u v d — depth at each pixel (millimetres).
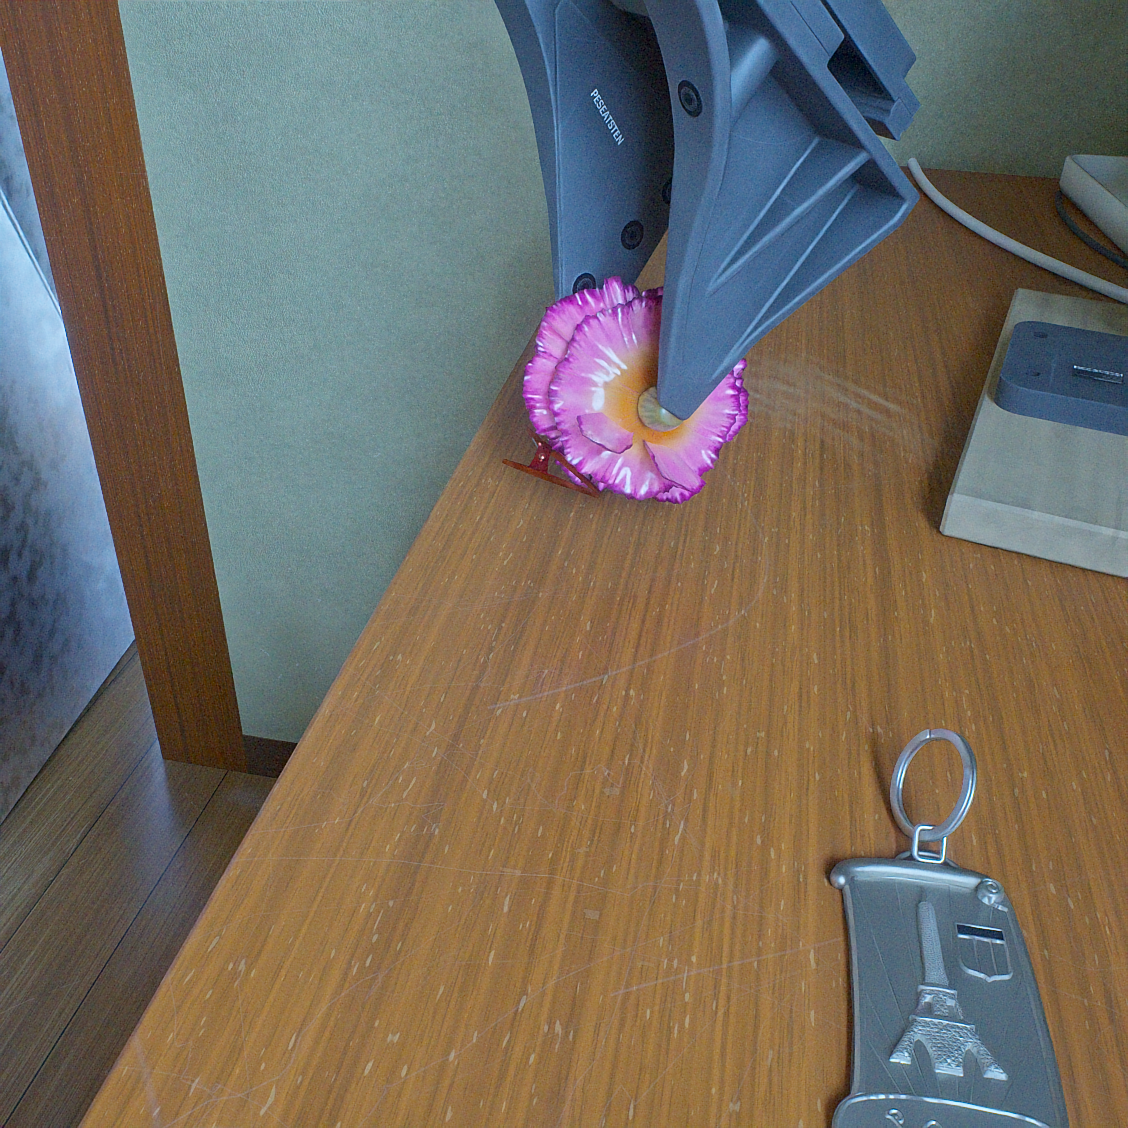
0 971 1058
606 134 303
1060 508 339
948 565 340
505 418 413
